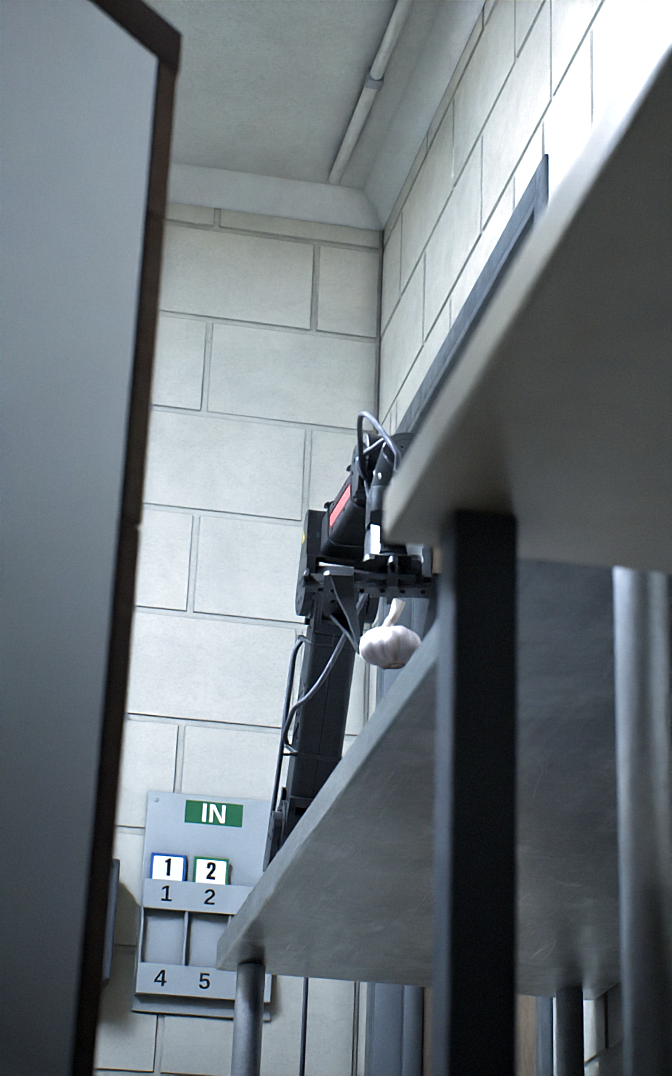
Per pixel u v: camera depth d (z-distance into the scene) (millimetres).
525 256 977
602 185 890
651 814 1348
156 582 4303
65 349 1255
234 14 4192
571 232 921
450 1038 1043
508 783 1100
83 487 1242
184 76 4368
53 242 1266
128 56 1369
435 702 1866
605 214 908
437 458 1107
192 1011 3978
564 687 1827
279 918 2471
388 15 4181
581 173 906
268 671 4274
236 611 4311
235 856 4108
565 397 1047
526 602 1675
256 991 2634
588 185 895
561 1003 2707
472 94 4058
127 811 4108
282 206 4690
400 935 2519
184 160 4623
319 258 4676
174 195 4652
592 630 1719
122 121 1349
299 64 4322
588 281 954
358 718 4272
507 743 1109
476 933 1066
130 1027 3951
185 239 4627
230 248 4639
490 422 1071
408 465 1159
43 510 1209
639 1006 1302
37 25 1297
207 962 4019
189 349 4524
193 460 4424
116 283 1309
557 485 1130
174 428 4444
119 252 1318
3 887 1121
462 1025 1047
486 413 1063
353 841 2214
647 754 1364
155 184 1364
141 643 4245
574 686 1824
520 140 3668
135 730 4173
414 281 4353
